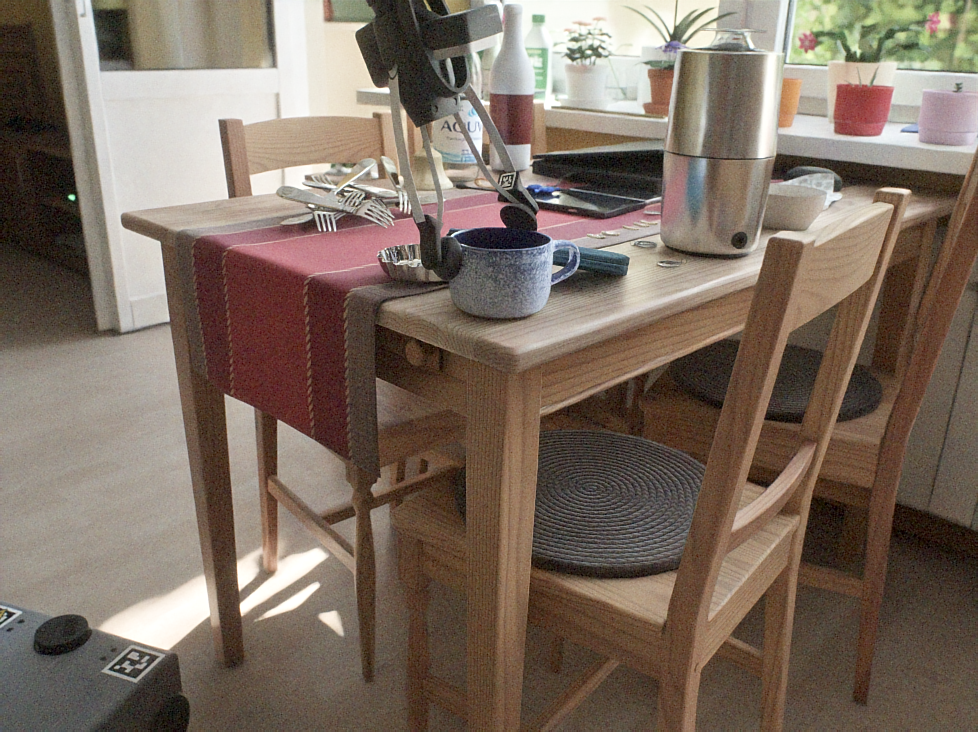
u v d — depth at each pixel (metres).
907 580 1.714
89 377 2.573
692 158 0.984
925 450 1.707
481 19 0.693
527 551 0.879
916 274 1.528
